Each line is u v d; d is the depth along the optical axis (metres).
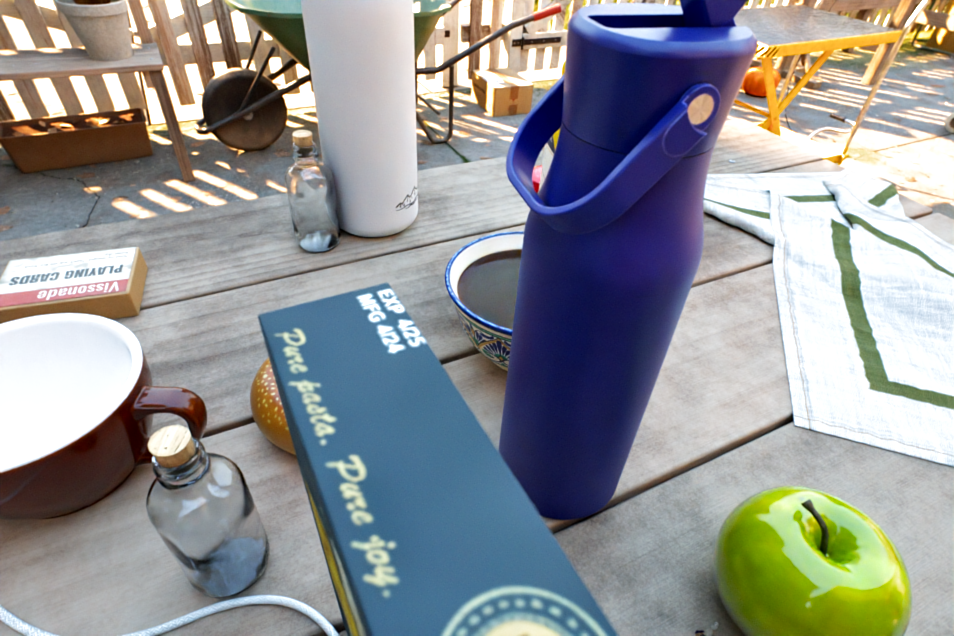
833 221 0.571
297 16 1.985
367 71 0.418
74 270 0.425
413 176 0.503
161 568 0.283
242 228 0.523
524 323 0.247
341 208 0.500
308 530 0.303
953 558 0.312
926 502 0.339
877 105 3.446
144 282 0.451
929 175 2.696
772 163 0.704
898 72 4.022
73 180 2.201
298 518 0.308
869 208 0.617
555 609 0.091
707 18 0.176
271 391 0.328
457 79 3.254
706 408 0.386
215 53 2.592
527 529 0.101
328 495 0.104
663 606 0.283
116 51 1.925
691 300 0.478
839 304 0.484
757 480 0.344
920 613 0.288
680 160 0.185
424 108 2.976
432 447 0.114
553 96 0.217
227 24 2.526
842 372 0.419
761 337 0.446
